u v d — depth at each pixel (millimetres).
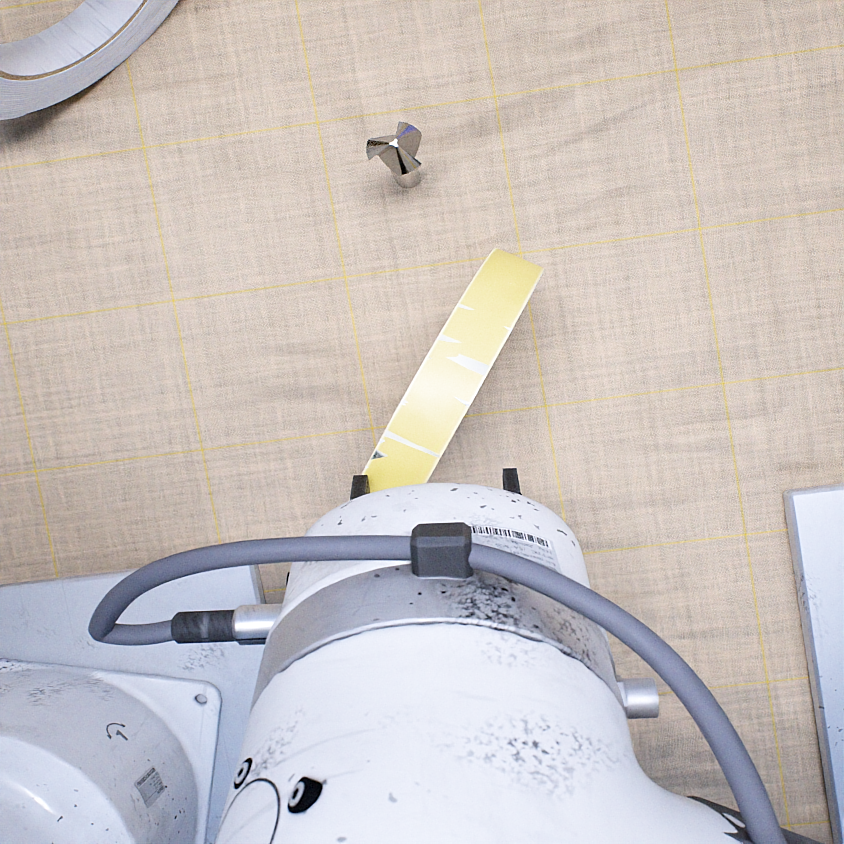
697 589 411
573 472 409
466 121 399
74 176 408
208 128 404
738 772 182
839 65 390
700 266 399
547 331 405
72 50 378
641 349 403
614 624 195
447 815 148
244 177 405
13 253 412
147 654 414
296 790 158
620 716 196
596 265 401
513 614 196
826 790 413
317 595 210
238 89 402
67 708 375
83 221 410
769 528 407
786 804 417
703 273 400
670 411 405
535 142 398
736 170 395
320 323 409
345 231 405
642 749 418
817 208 395
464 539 200
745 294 399
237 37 400
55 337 414
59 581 414
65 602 413
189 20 400
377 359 409
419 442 291
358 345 409
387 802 150
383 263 405
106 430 417
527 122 398
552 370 406
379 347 408
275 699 190
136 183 407
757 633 412
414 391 289
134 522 420
